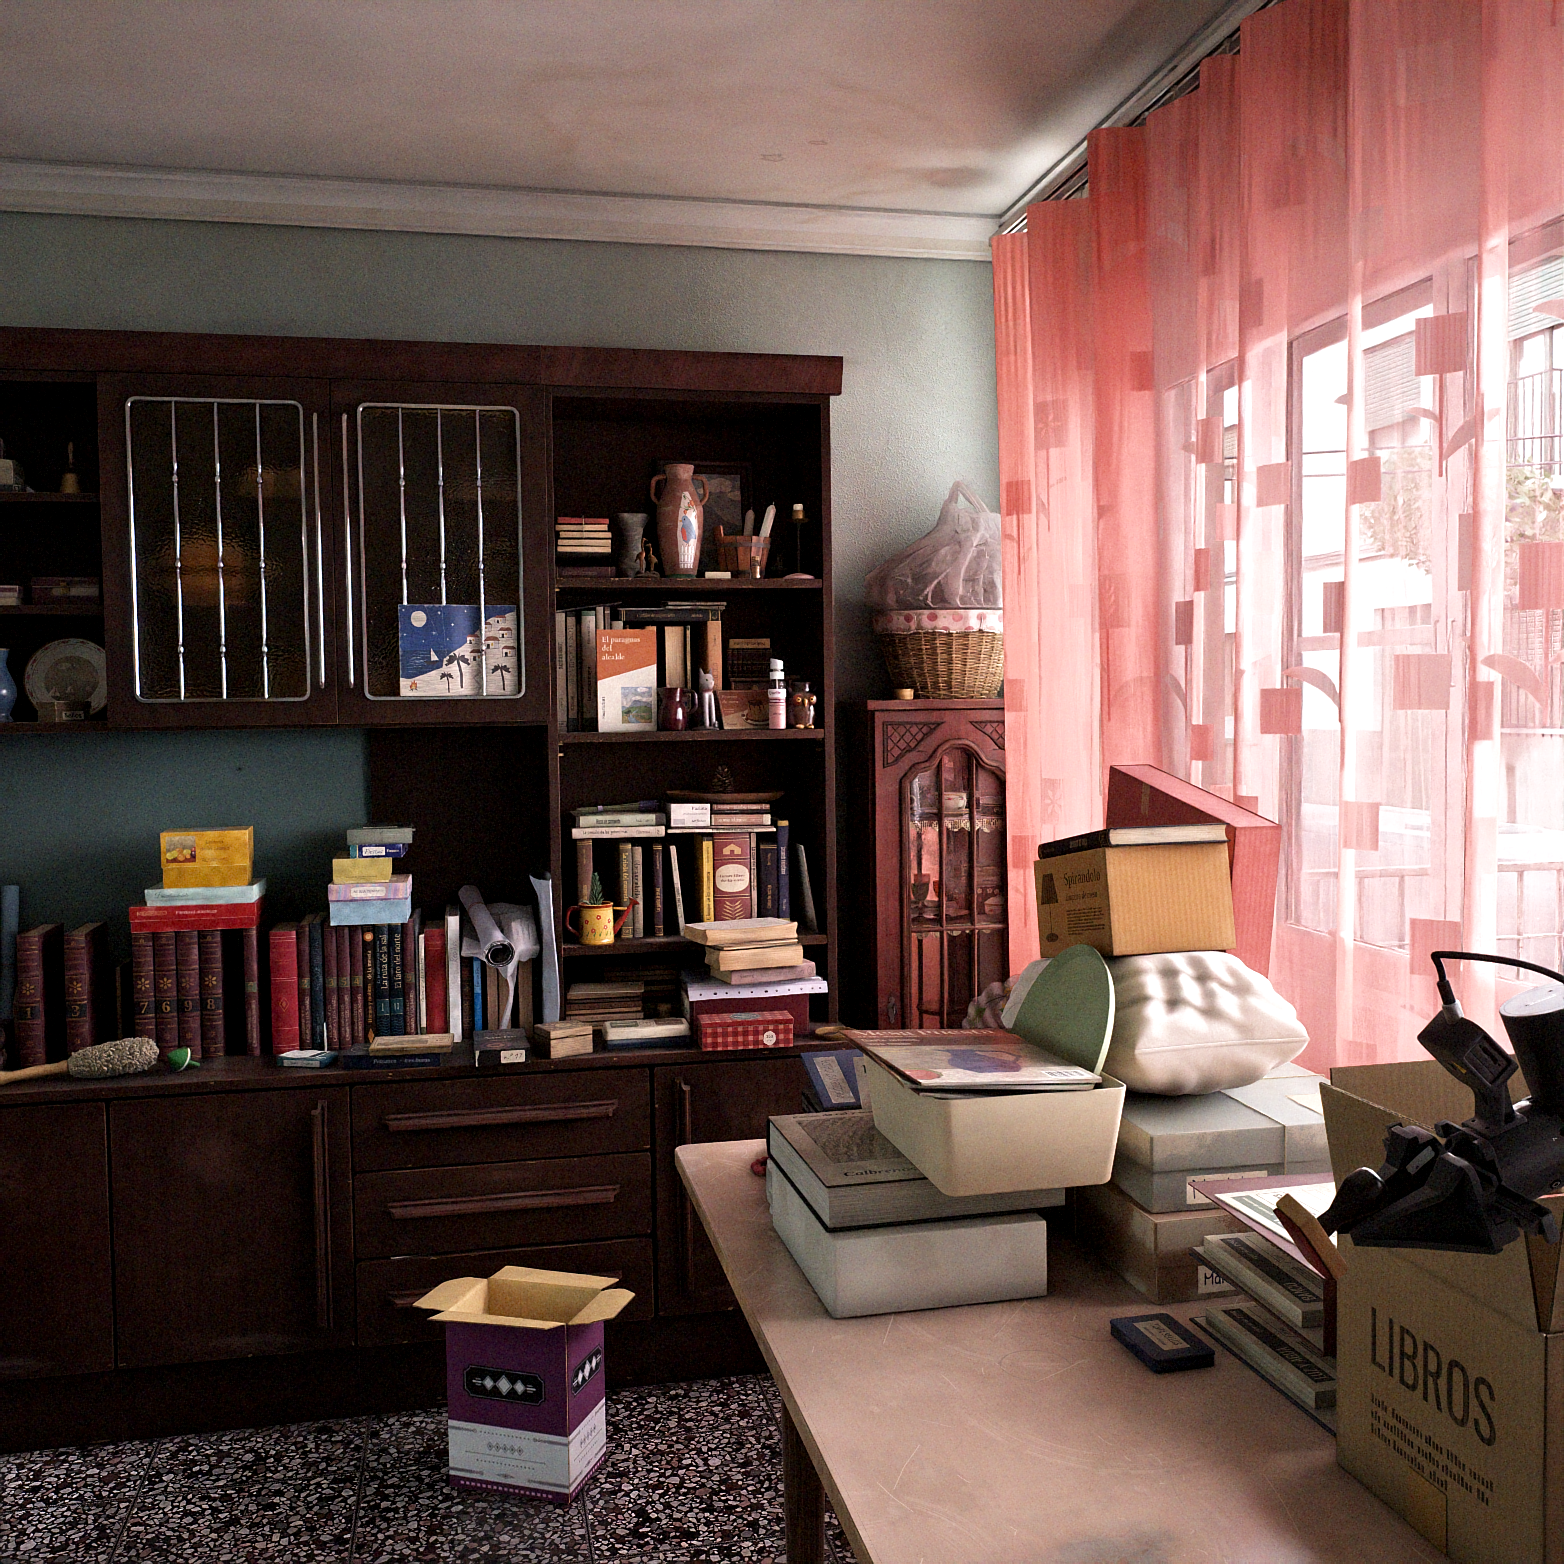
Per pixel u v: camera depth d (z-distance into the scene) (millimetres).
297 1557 2543
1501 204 1682
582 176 3286
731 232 3514
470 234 3407
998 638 3477
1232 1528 1232
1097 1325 1639
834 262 3591
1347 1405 1315
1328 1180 1655
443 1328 3037
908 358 3638
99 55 2650
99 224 3249
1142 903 1868
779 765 3590
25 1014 3027
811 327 3586
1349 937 2071
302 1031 3156
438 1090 3025
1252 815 2038
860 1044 1797
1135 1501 1276
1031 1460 1348
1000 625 3466
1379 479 1932
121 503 3004
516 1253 3062
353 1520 2658
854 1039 1823
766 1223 1979
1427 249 1898
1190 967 1832
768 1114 3170
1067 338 3018
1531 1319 1086
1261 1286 1515
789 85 2821
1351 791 2068
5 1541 2604
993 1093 1659
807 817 3533
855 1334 1624
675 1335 3182
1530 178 1659
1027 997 1957
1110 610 2689
